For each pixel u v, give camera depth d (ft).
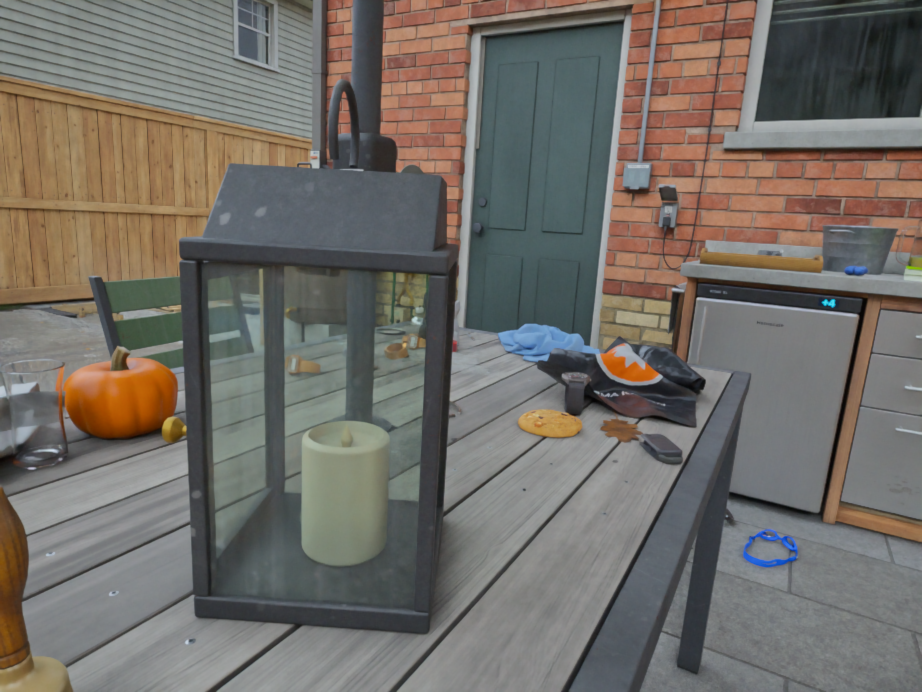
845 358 6.794
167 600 1.444
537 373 3.882
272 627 1.370
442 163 11.358
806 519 7.325
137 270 21.142
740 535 6.833
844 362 6.805
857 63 11.075
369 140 2.338
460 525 1.882
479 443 2.587
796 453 7.200
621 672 1.294
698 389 3.589
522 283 11.227
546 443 2.638
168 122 21.248
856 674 4.732
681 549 1.816
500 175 11.090
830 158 8.275
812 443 7.097
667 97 9.199
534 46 10.413
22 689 0.922
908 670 4.811
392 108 11.754
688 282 7.631
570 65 10.133
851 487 7.063
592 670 1.295
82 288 19.552
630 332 10.055
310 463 1.482
